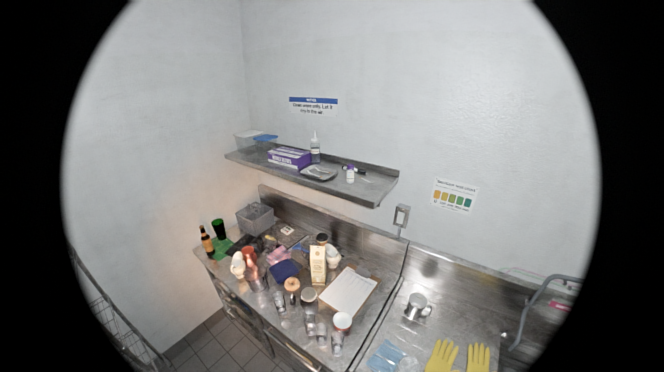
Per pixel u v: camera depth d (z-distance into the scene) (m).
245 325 1.608
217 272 1.212
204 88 1.225
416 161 0.977
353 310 1.013
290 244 1.463
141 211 1.082
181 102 1.134
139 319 1.143
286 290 1.124
